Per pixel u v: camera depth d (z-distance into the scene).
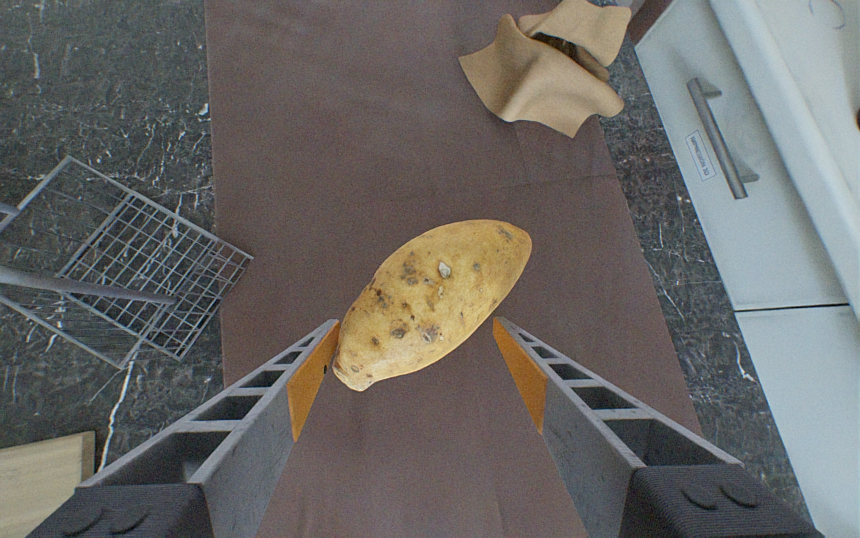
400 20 0.367
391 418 0.272
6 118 0.292
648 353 0.311
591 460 0.070
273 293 0.284
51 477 0.226
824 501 0.368
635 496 0.056
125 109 0.307
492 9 0.386
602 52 0.331
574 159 0.351
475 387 0.285
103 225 0.278
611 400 0.083
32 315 0.206
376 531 0.252
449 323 0.122
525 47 0.319
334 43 0.350
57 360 0.254
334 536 0.248
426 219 0.316
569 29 0.300
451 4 0.381
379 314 0.121
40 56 0.309
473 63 0.362
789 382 0.381
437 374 0.284
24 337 0.255
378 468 0.262
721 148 0.379
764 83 0.330
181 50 0.328
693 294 0.332
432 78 0.354
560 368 0.101
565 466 0.082
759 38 0.329
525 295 0.310
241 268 0.277
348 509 0.253
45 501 0.223
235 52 0.333
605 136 0.364
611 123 0.369
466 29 0.375
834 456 0.352
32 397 0.247
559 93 0.323
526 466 0.275
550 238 0.327
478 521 0.262
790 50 0.325
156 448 0.064
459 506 0.263
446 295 0.121
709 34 0.401
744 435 0.304
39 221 0.276
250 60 0.333
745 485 0.053
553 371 0.094
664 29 0.456
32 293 0.263
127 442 0.248
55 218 0.278
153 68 0.320
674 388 0.306
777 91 0.321
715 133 0.383
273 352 0.273
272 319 0.279
